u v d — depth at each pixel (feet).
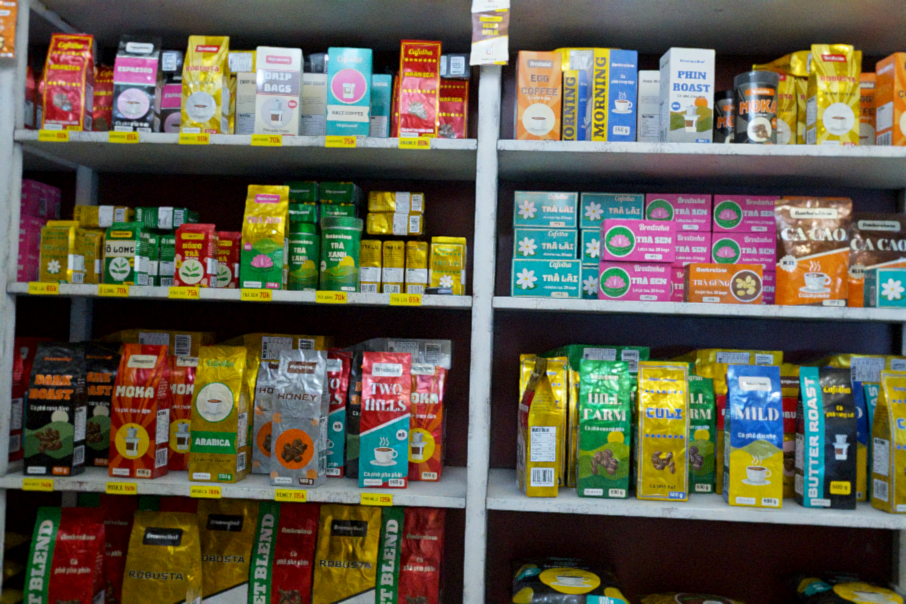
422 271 5.782
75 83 5.505
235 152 5.595
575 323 6.306
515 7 5.489
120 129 5.460
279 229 5.385
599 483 5.288
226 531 5.891
